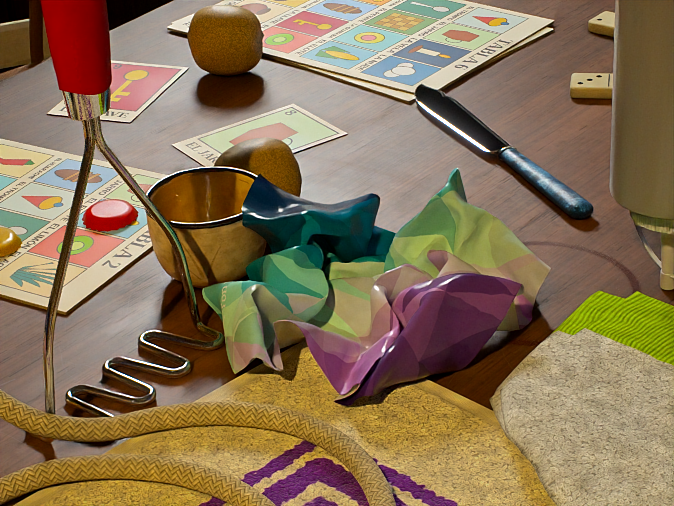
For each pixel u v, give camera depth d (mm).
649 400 711
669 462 665
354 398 734
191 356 793
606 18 1121
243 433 727
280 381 762
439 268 804
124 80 1094
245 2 1202
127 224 910
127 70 1109
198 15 1072
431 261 802
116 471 697
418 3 1179
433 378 764
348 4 1186
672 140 749
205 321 821
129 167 975
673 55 729
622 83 755
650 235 870
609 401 711
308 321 786
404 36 1126
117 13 3050
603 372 732
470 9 1163
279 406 744
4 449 735
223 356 791
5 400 719
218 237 816
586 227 882
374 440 717
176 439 726
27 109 1064
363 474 681
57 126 1038
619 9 743
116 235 902
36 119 1049
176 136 1014
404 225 816
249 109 1043
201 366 785
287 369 770
